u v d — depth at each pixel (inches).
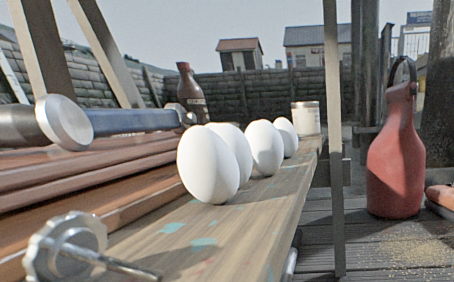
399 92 29.04
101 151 8.64
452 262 25.16
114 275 4.87
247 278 4.57
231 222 7.03
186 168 7.37
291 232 7.61
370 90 241.47
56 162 7.12
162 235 6.46
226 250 5.56
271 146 10.99
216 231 6.52
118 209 6.86
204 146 7.26
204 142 7.27
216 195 7.92
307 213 39.37
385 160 31.84
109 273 4.94
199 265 5.05
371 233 31.99
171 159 12.27
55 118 7.84
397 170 31.88
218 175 7.58
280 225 6.68
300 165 14.23
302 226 35.29
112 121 10.10
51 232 3.84
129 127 11.08
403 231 32.07
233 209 8.01
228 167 7.74
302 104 29.42
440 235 30.60
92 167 8.19
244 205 8.32
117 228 6.81
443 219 35.02
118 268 4.35
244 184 10.08
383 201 34.19
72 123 8.34
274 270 5.46
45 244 3.81
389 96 33.21
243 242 5.88
